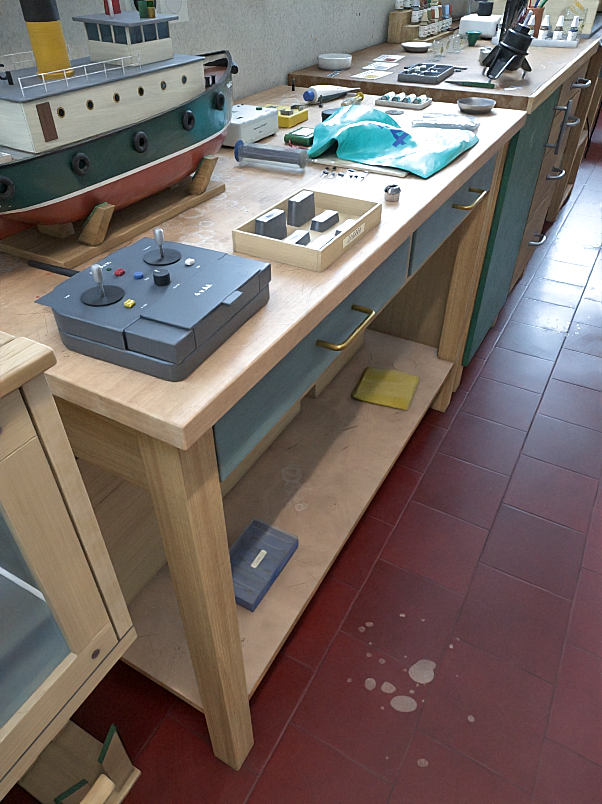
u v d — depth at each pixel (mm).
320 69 1518
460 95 1308
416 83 1367
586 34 1891
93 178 619
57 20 605
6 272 645
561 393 1768
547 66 1518
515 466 1524
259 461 1287
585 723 1029
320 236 681
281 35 1413
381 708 1047
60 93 582
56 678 436
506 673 1097
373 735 1012
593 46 1790
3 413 318
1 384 302
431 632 1160
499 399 1746
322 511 1173
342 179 893
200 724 1027
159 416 450
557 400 1741
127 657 938
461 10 2446
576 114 2539
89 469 811
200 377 490
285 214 764
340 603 1211
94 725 1028
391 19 1843
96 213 636
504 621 1179
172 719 1034
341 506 1184
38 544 373
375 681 1085
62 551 396
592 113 2840
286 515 1166
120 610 482
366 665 1108
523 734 1014
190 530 572
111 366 503
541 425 1652
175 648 949
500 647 1136
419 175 890
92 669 473
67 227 689
